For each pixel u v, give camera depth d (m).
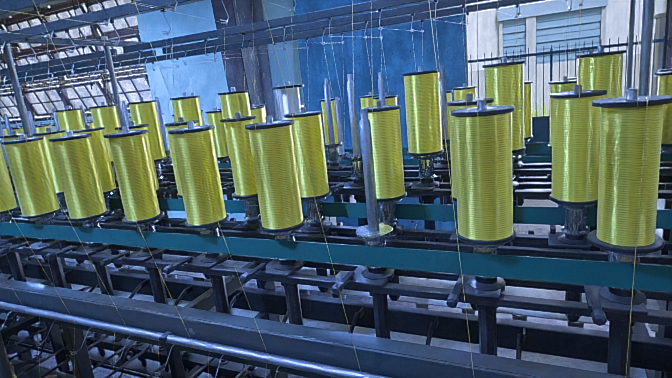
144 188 0.887
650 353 0.785
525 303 0.601
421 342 1.108
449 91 1.305
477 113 0.561
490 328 0.657
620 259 0.558
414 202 4.107
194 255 0.933
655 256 0.695
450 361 0.651
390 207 0.892
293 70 4.276
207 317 0.855
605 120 0.529
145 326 0.914
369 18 1.567
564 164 0.725
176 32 4.734
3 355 1.377
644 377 0.910
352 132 1.064
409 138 0.993
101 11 1.081
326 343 0.729
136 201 0.882
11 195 1.133
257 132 0.712
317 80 3.864
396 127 0.846
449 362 0.649
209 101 4.779
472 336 0.918
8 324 2.764
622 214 0.532
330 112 1.320
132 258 0.911
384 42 3.790
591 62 0.810
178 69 4.845
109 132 1.388
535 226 4.814
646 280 0.548
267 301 1.126
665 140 1.112
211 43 1.866
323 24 1.642
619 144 0.517
